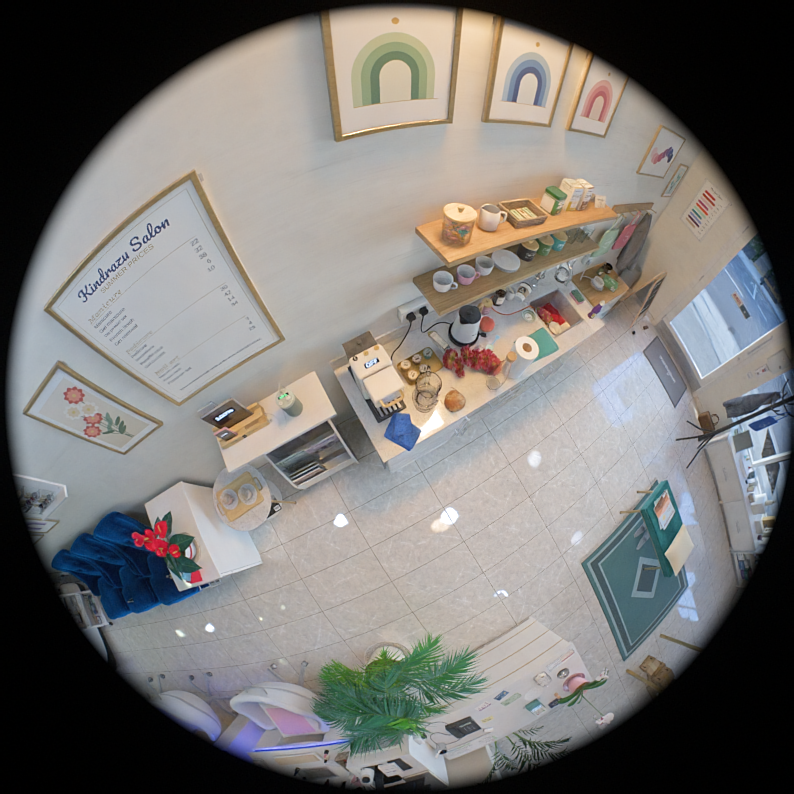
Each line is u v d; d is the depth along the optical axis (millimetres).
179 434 1202
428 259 1159
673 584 1736
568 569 1966
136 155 253
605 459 2262
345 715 907
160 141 268
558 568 1976
